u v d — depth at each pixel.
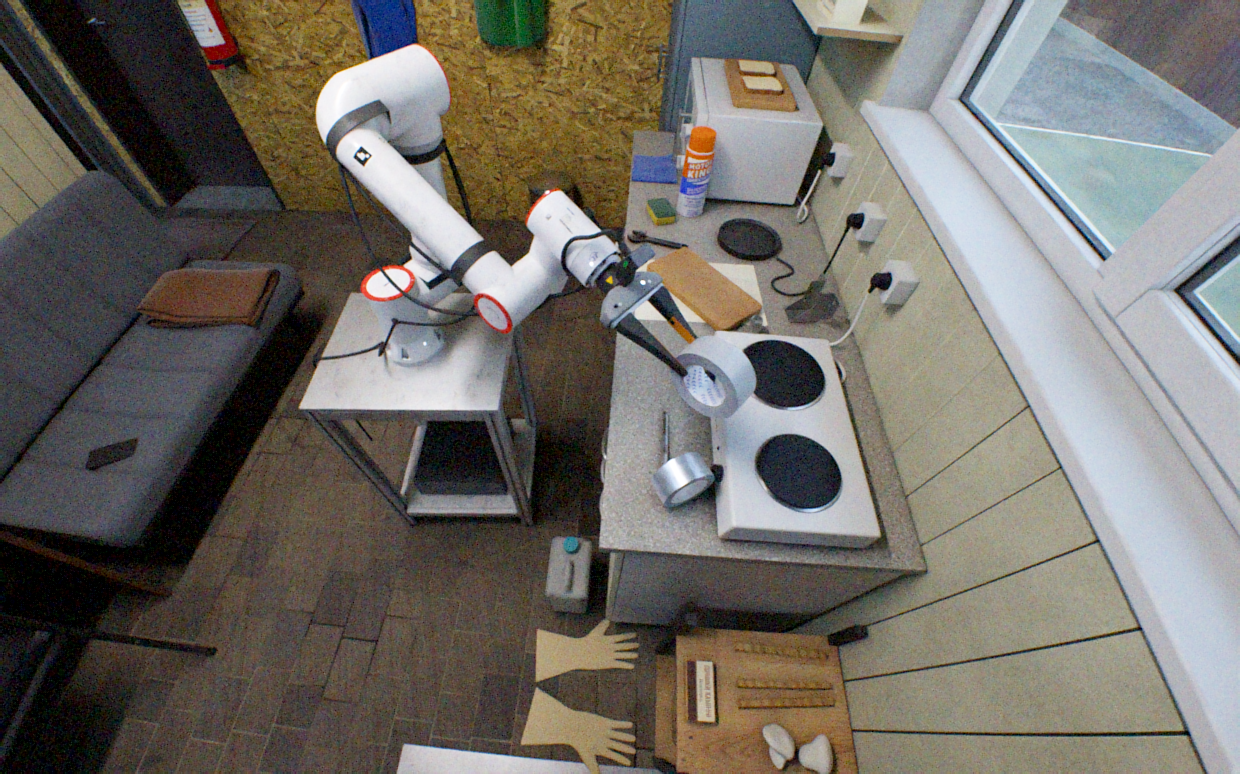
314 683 1.408
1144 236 0.595
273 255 2.619
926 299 0.888
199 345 1.655
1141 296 0.581
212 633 1.475
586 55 2.094
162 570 1.583
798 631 1.347
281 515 1.723
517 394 2.088
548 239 0.707
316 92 2.286
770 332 1.148
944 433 0.810
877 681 0.938
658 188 1.520
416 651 1.476
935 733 0.762
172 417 1.469
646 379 1.049
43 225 1.404
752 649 1.084
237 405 2.007
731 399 0.672
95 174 1.564
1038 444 0.620
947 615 0.762
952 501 0.778
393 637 1.498
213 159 2.882
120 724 1.309
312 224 2.800
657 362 1.079
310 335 2.261
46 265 1.417
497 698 1.409
